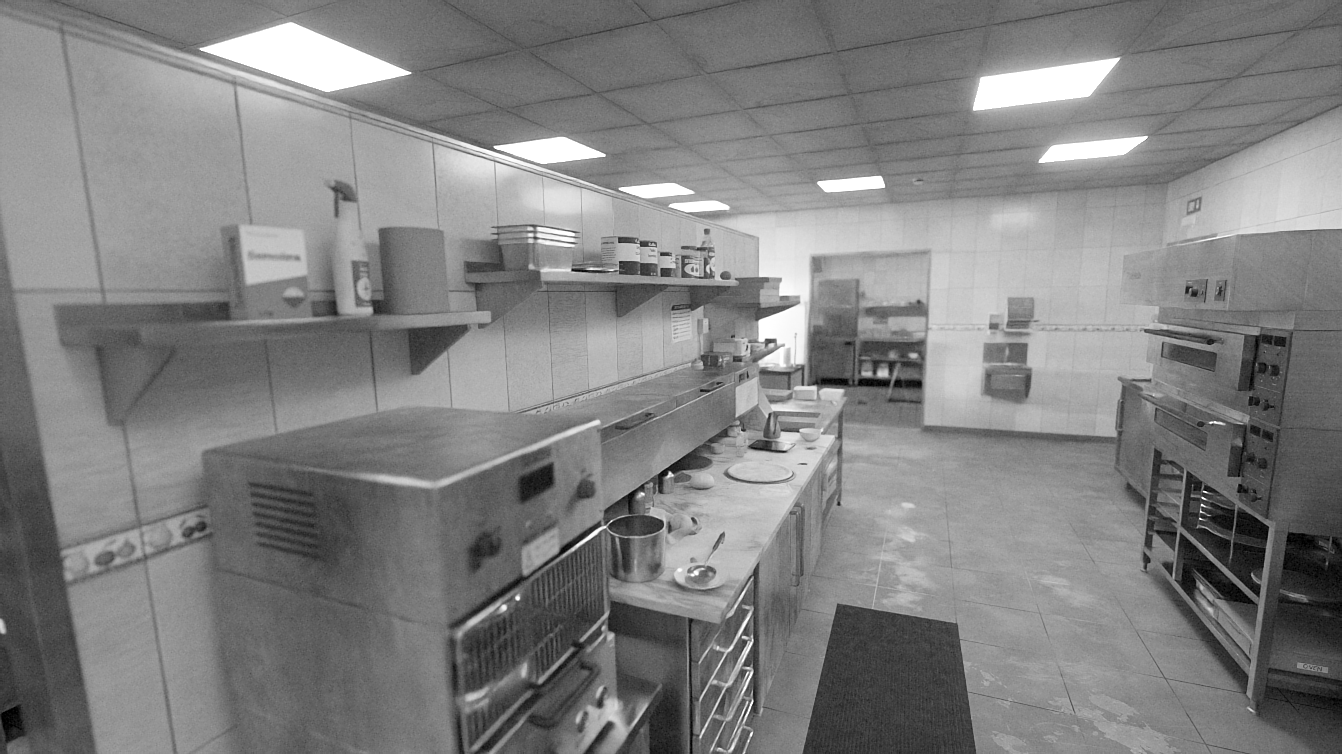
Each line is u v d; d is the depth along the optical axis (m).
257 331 0.999
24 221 0.906
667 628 1.577
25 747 2.277
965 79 2.921
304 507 0.967
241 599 1.076
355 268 1.249
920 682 2.558
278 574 1.021
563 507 1.156
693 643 1.566
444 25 2.250
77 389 0.971
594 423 1.255
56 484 0.952
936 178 5.474
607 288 2.564
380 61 2.576
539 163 4.574
